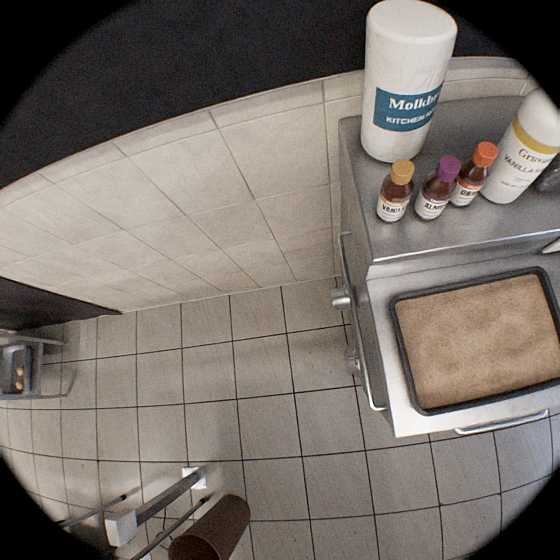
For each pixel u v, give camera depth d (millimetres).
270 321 1514
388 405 518
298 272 1392
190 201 737
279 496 1284
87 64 338
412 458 1222
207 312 1596
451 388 482
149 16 296
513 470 1113
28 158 473
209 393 1476
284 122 531
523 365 462
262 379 1444
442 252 443
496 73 435
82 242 855
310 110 510
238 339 1522
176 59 364
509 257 527
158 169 607
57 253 893
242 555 1234
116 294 1381
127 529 839
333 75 421
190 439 1432
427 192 387
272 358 1462
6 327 1708
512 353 473
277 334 1491
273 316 1518
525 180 361
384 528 1162
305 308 1496
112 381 1600
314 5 314
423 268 537
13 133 406
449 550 1070
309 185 735
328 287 1502
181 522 1108
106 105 412
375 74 342
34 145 448
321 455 1302
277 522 1253
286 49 373
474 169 362
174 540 929
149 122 461
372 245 453
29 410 1666
